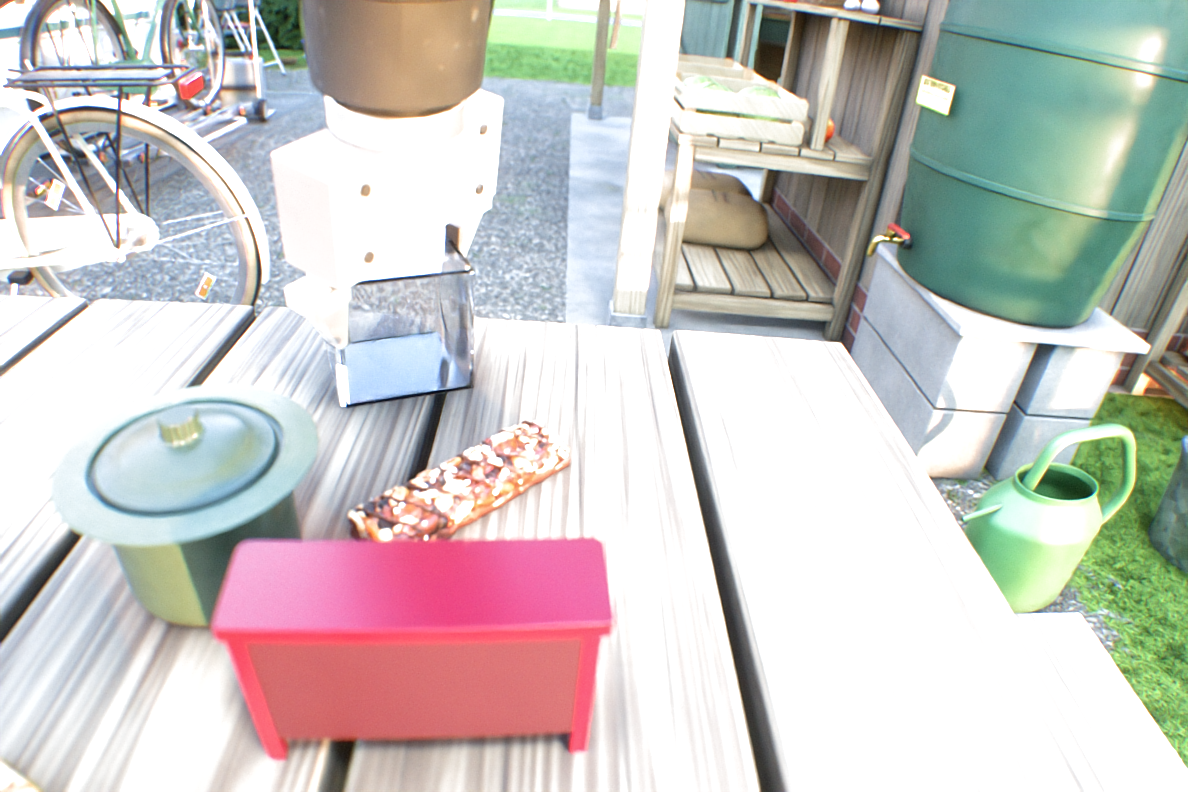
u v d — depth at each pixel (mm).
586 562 218
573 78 7128
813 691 261
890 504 363
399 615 194
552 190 3453
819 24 2534
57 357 416
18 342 427
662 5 1625
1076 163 1239
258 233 1628
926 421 1594
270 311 491
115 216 1652
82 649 243
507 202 3227
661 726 246
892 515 356
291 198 303
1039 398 1553
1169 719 1101
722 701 256
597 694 255
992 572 1257
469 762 227
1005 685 267
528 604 202
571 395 430
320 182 287
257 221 1618
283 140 4030
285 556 209
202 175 1529
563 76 7191
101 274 2272
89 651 243
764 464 385
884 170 1966
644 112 1764
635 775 229
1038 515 1195
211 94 3811
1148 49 1113
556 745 236
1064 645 668
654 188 1873
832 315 2222
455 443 379
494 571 212
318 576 203
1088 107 1186
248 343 450
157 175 3311
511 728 222
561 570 214
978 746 243
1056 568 1236
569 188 3507
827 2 1952
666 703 254
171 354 431
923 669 273
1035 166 1275
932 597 308
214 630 183
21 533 288
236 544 243
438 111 306
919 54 1774
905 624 293
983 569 325
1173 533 1444
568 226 3002
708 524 369
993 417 1579
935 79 1435
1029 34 1196
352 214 304
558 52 9400
